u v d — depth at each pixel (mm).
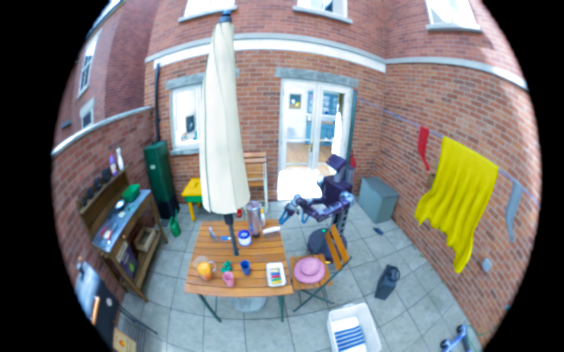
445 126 1577
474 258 951
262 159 2837
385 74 2697
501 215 617
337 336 1144
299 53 2324
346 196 1550
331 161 1626
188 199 2303
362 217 2963
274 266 1162
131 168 1580
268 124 2707
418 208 929
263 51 2200
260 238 1417
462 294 946
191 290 834
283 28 2081
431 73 1591
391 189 2800
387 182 3053
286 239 2432
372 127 3109
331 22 2138
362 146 3224
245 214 2871
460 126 1299
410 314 1183
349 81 2654
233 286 959
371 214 2888
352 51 2406
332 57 2436
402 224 2580
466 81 987
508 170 530
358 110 2912
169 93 2053
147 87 1835
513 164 434
